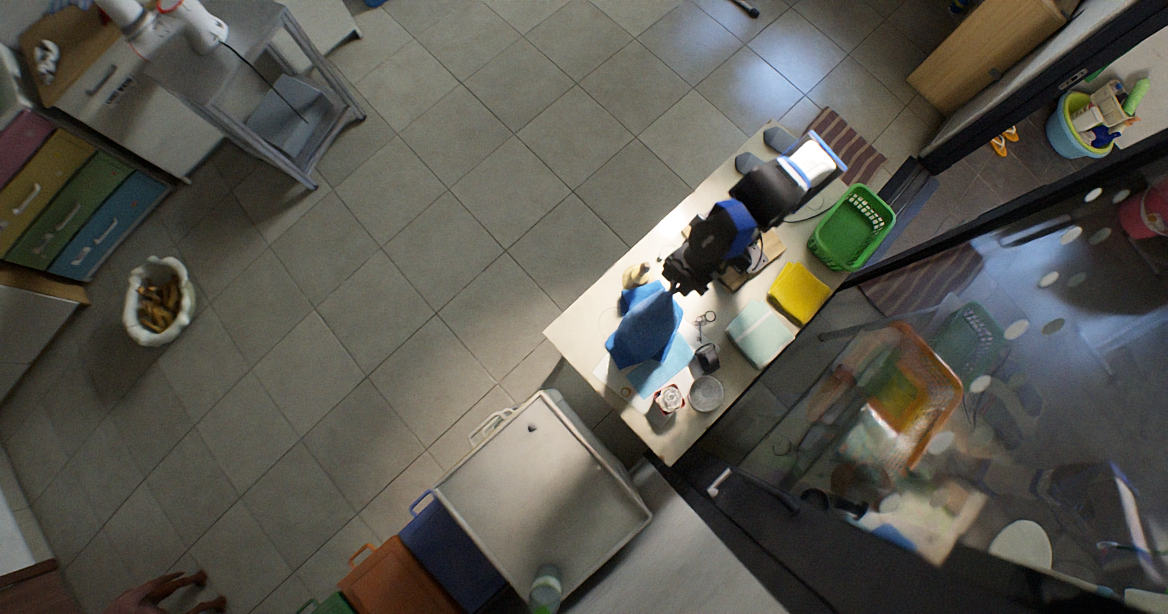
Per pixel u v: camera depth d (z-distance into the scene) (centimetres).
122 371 191.3
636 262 121.5
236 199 209.3
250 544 176.2
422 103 219.0
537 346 194.6
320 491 181.6
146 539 174.8
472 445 117.1
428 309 197.9
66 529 173.9
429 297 199.0
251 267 202.0
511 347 194.5
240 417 187.7
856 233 122.8
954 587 38.5
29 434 183.3
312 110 192.5
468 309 197.9
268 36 145.6
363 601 129.2
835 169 75.3
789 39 227.1
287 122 189.9
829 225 123.2
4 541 157.1
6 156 129.3
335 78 186.0
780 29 228.4
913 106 219.5
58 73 129.3
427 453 185.4
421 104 218.9
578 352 116.7
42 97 127.3
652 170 211.1
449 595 133.4
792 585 57.9
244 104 202.2
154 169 199.2
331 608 129.0
